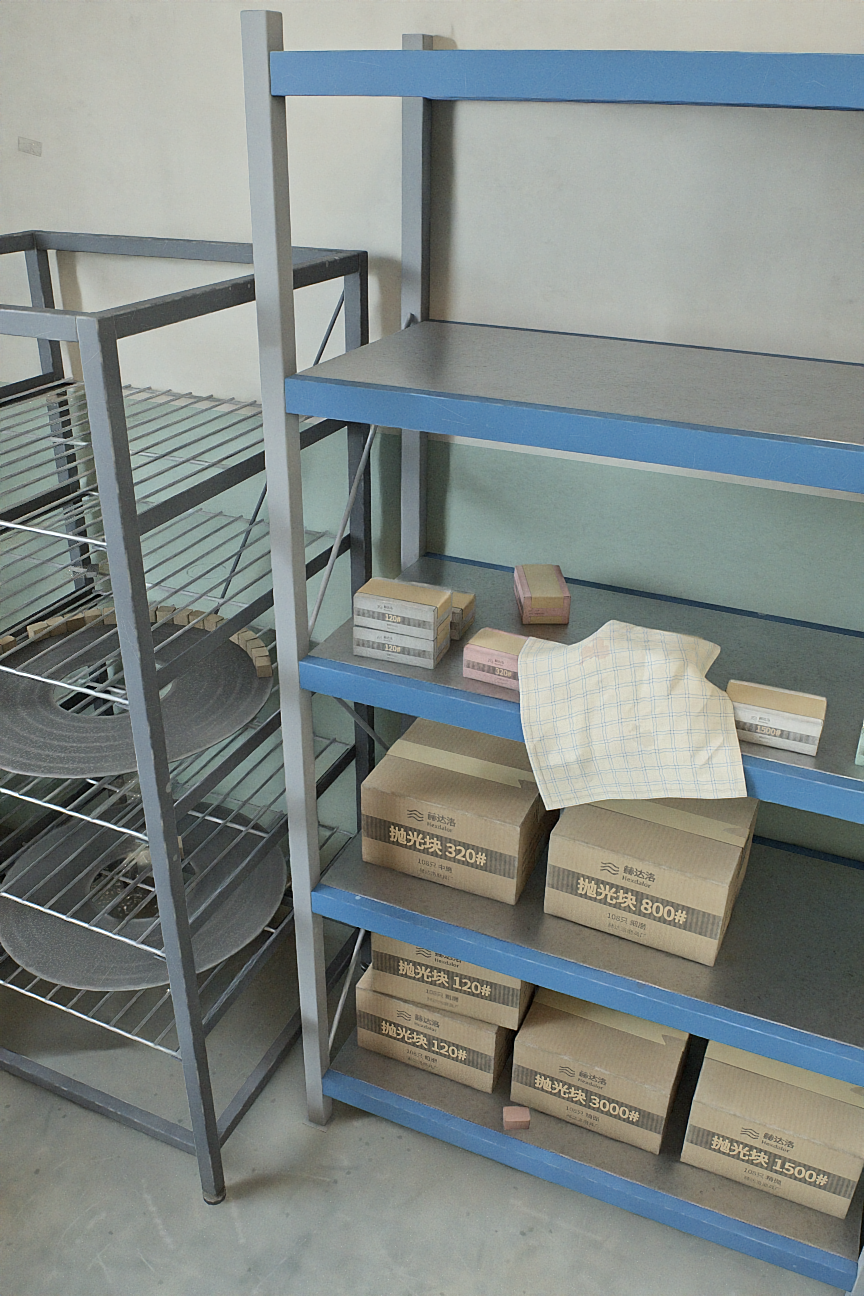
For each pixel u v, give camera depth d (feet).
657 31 4.443
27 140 5.937
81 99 5.687
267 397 4.279
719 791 4.170
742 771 4.121
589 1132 5.823
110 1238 5.672
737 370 4.467
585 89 3.309
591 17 4.522
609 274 4.969
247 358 5.972
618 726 4.296
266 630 6.558
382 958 5.920
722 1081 5.526
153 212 5.811
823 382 4.308
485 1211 5.869
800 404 3.973
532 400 3.942
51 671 4.574
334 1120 6.394
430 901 5.405
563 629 5.153
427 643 4.715
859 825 5.672
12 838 8.781
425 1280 5.505
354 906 5.375
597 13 4.505
